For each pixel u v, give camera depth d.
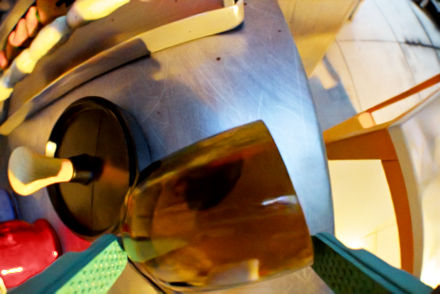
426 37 0.744
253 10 0.142
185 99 0.146
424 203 0.077
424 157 0.080
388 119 0.819
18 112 0.161
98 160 0.133
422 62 0.765
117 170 0.129
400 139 0.089
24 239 0.114
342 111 0.875
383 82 0.834
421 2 0.660
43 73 0.185
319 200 0.124
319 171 0.125
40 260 0.122
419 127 0.082
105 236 0.074
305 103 0.130
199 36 0.144
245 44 0.141
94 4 0.096
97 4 0.096
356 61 0.872
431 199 0.076
